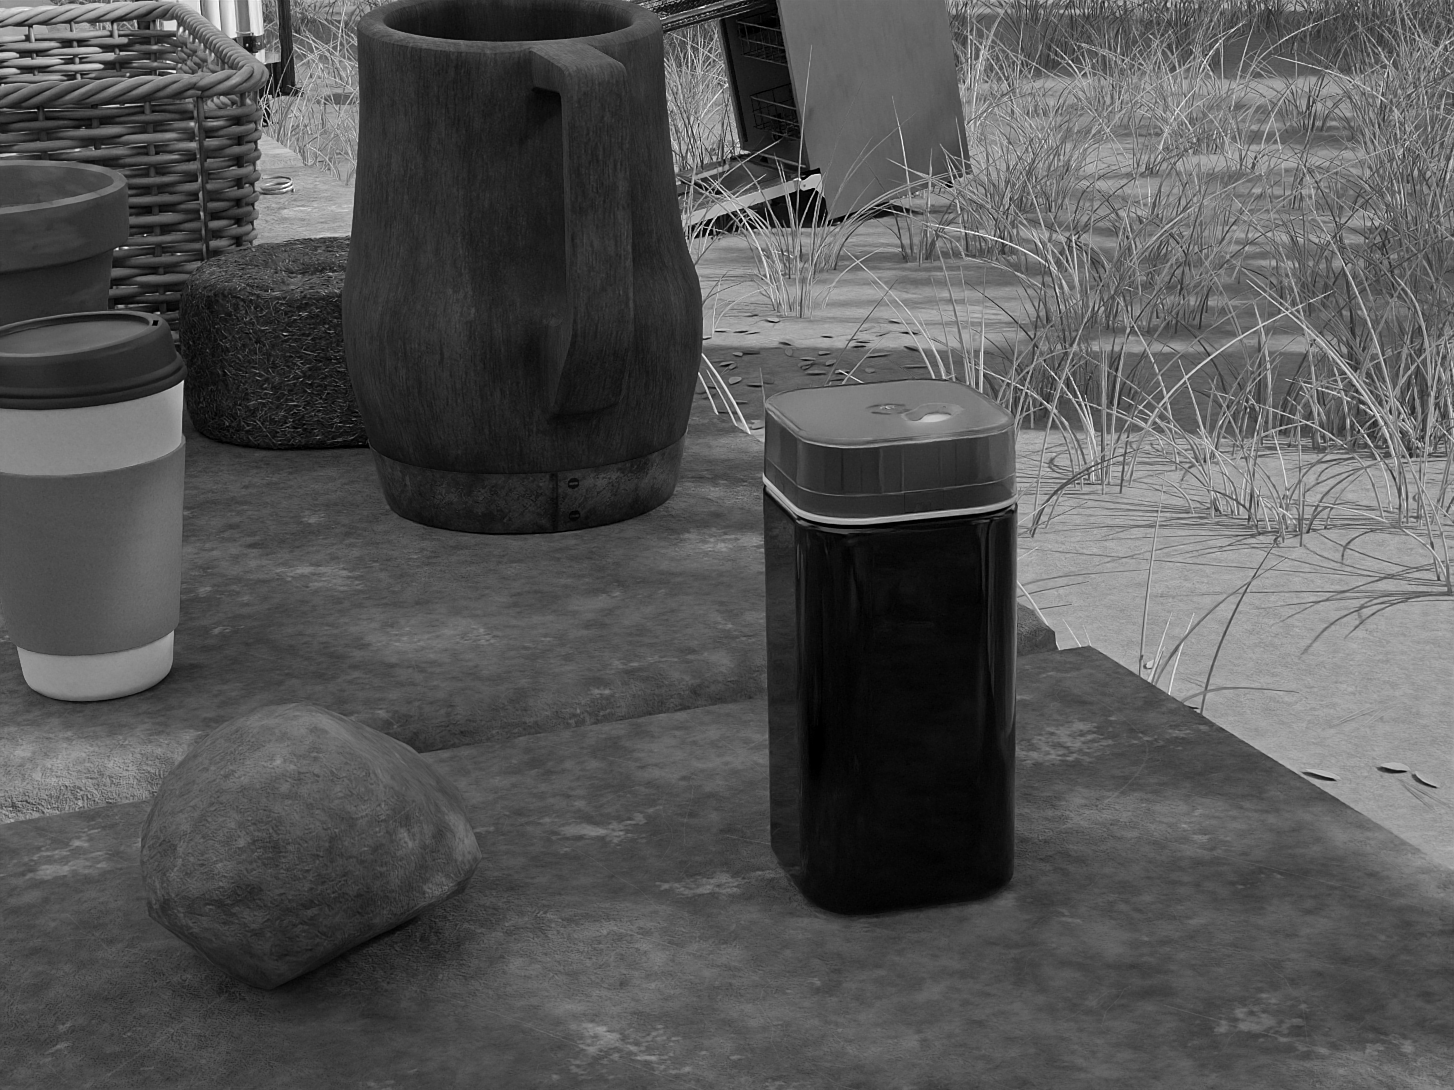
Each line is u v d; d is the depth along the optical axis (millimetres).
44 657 757
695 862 647
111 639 753
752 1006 574
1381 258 4653
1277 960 589
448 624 824
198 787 574
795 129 5406
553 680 773
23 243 953
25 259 955
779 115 5526
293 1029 568
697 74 6759
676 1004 575
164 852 571
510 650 799
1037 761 705
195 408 1049
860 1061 550
